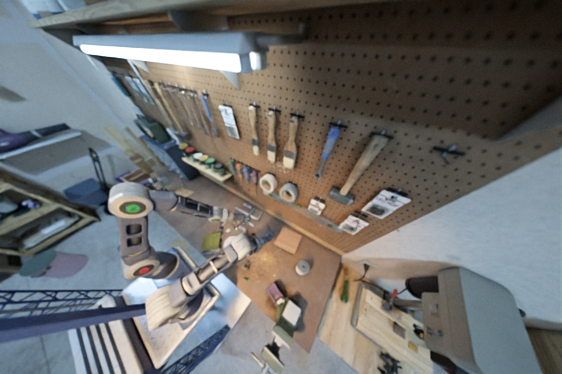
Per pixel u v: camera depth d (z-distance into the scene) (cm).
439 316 50.2
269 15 31.5
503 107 23.0
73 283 165.2
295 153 51.7
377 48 26.1
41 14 64.3
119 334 53.0
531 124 21.7
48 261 150.4
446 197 36.6
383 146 36.7
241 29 36.5
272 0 20.8
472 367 36.6
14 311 41.3
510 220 34.6
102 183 217.8
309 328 74.4
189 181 150.3
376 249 74.1
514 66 20.2
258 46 27.3
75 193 201.5
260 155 69.9
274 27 32.4
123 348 50.6
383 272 86.5
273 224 115.4
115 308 46.7
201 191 140.5
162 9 26.9
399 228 55.8
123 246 46.0
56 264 154.1
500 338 38.7
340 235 79.8
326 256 98.5
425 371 58.6
